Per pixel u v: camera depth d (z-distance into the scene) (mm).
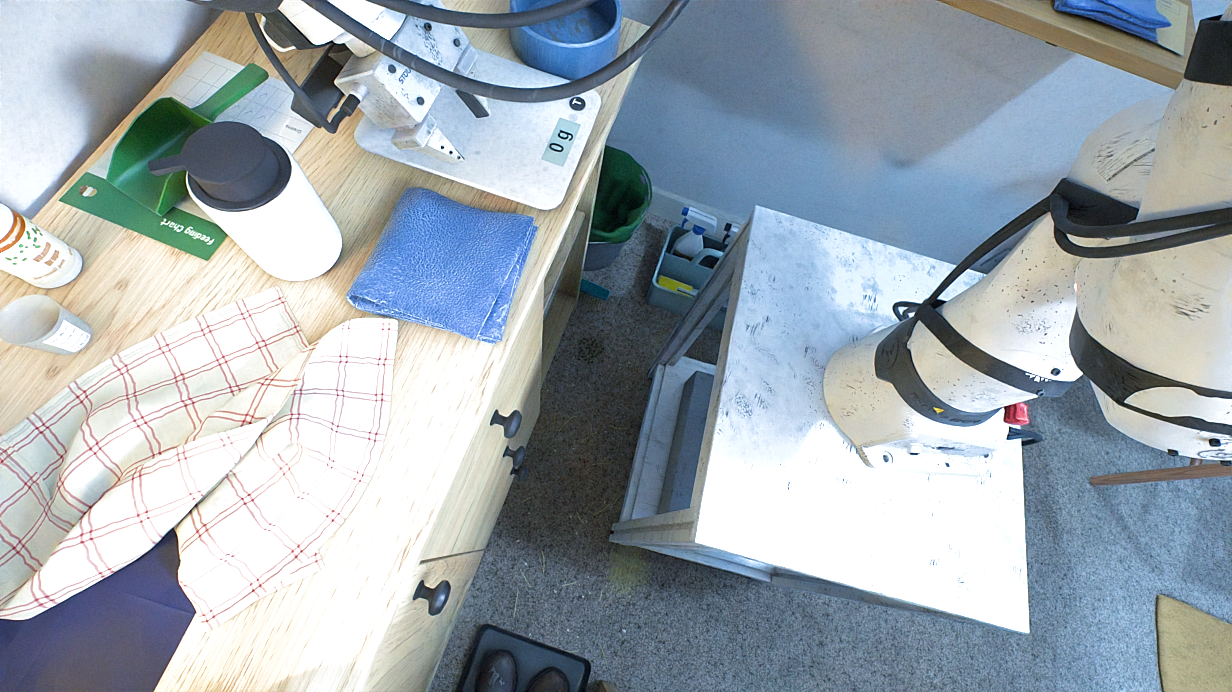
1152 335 294
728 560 1121
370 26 385
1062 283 403
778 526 580
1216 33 230
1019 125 1001
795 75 1058
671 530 673
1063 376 428
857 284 705
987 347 435
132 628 376
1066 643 1306
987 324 434
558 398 1346
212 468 390
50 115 472
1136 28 652
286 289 477
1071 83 907
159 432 408
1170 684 1294
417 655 764
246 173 363
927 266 732
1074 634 1316
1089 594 1357
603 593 1204
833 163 1220
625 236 1270
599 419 1342
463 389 467
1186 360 282
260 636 385
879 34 938
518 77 575
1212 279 265
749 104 1152
